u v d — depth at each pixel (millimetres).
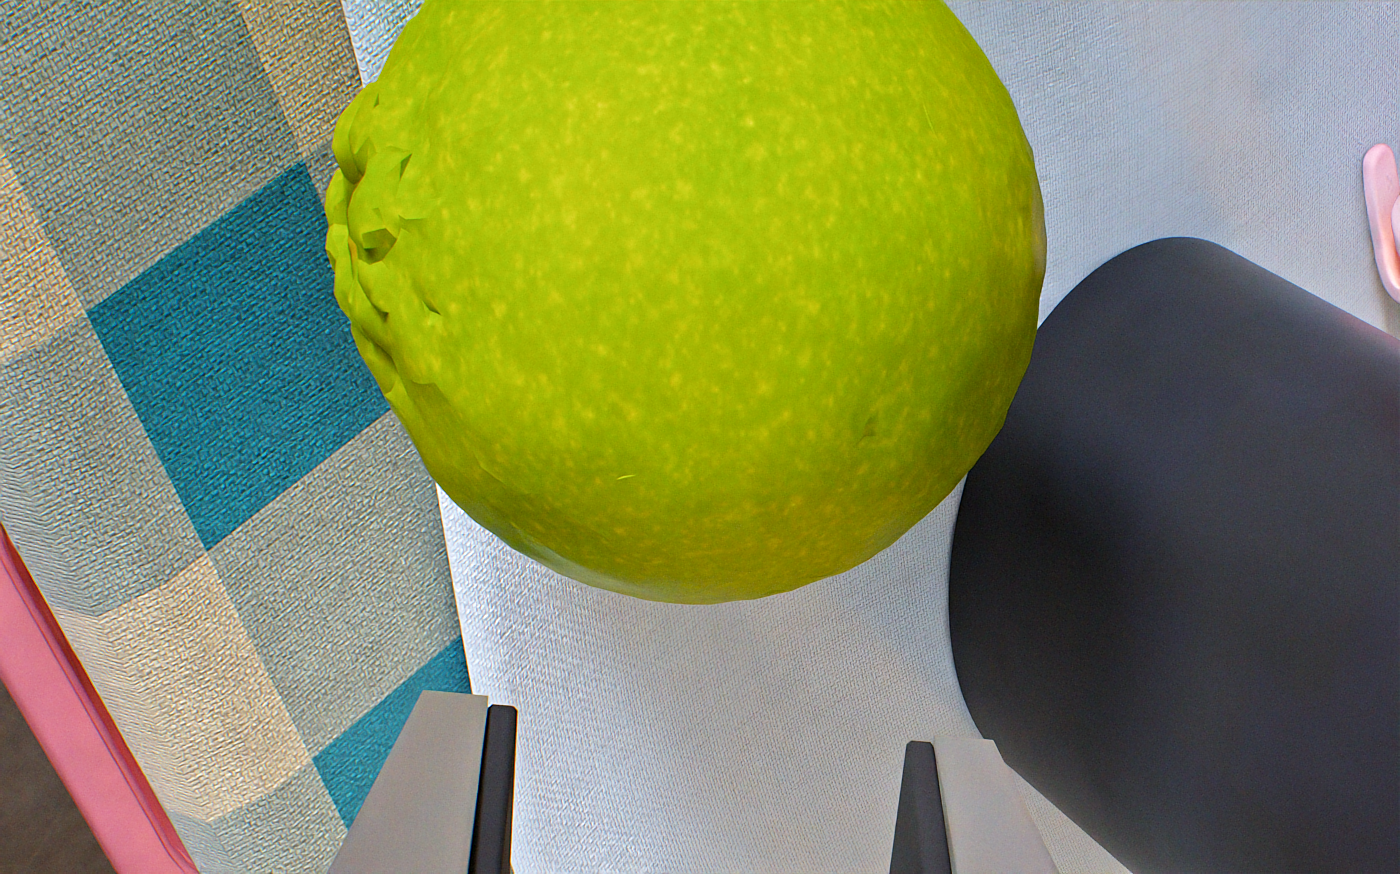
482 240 185
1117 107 289
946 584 297
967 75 204
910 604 294
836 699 290
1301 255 325
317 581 235
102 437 214
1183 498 265
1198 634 259
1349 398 263
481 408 189
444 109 188
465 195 185
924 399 200
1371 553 247
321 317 226
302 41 215
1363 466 254
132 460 217
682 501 193
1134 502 270
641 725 269
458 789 133
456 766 135
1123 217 297
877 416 196
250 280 219
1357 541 248
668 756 273
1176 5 290
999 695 293
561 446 189
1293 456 259
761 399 190
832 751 292
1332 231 328
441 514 241
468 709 140
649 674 267
